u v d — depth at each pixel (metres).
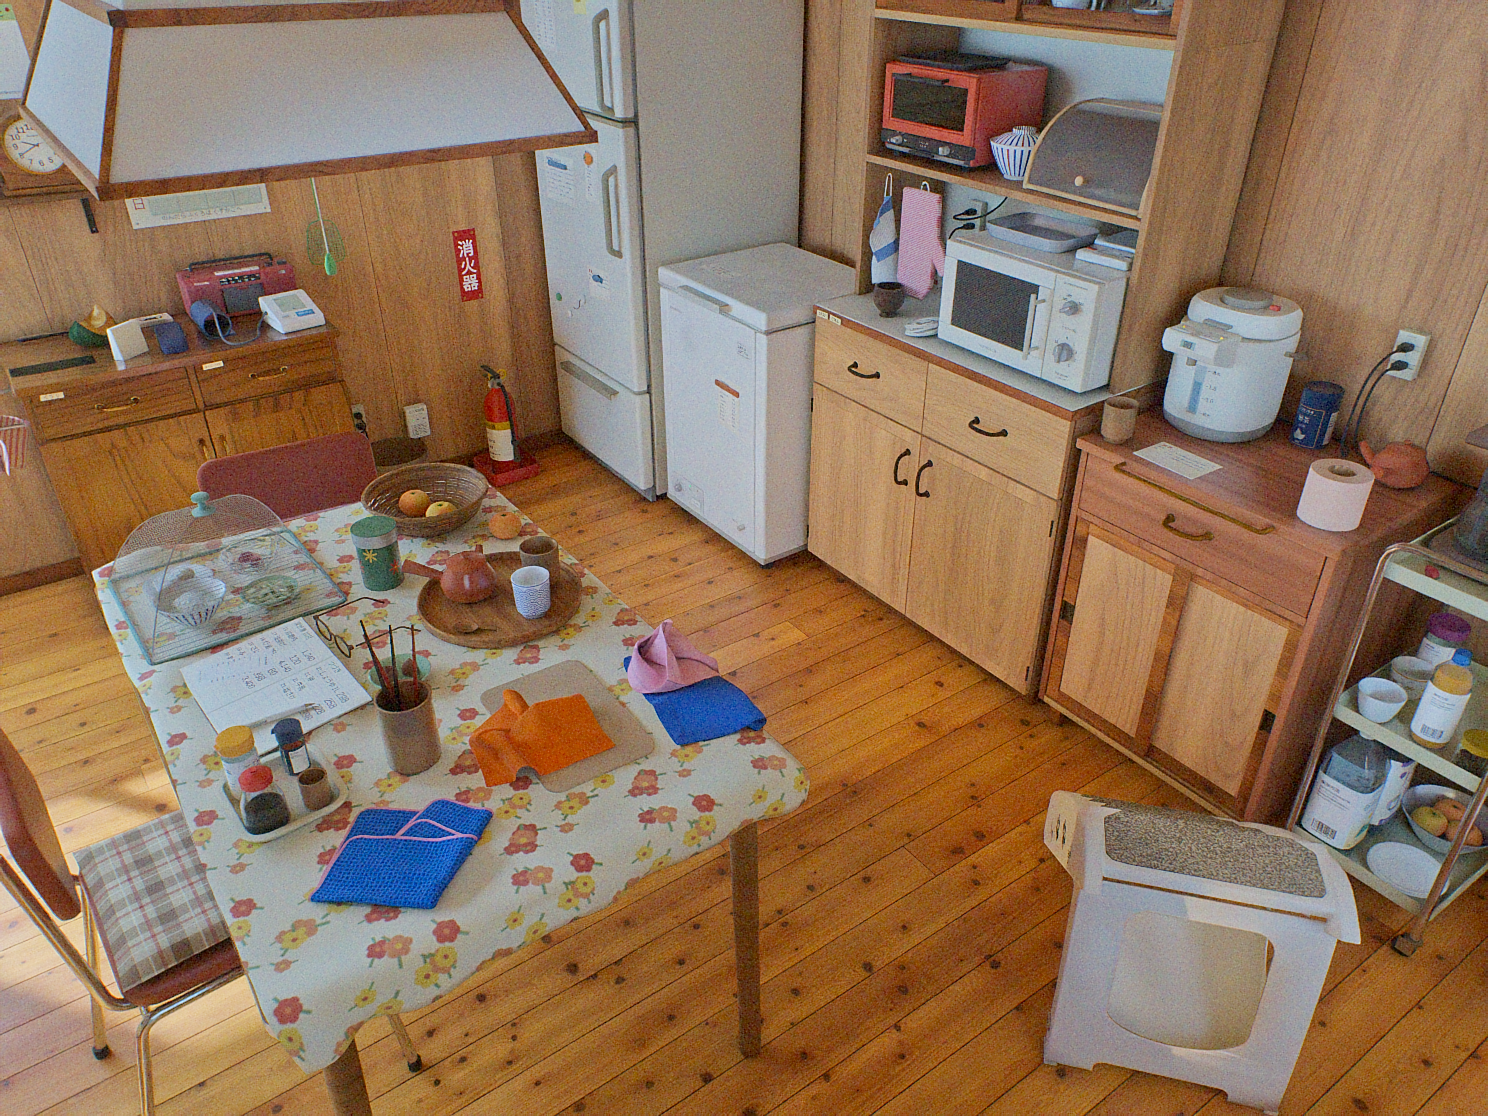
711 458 3.457
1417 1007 2.118
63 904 1.463
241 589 2.073
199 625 1.960
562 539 3.621
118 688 2.946
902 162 2.798
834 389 3.077
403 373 3.766
